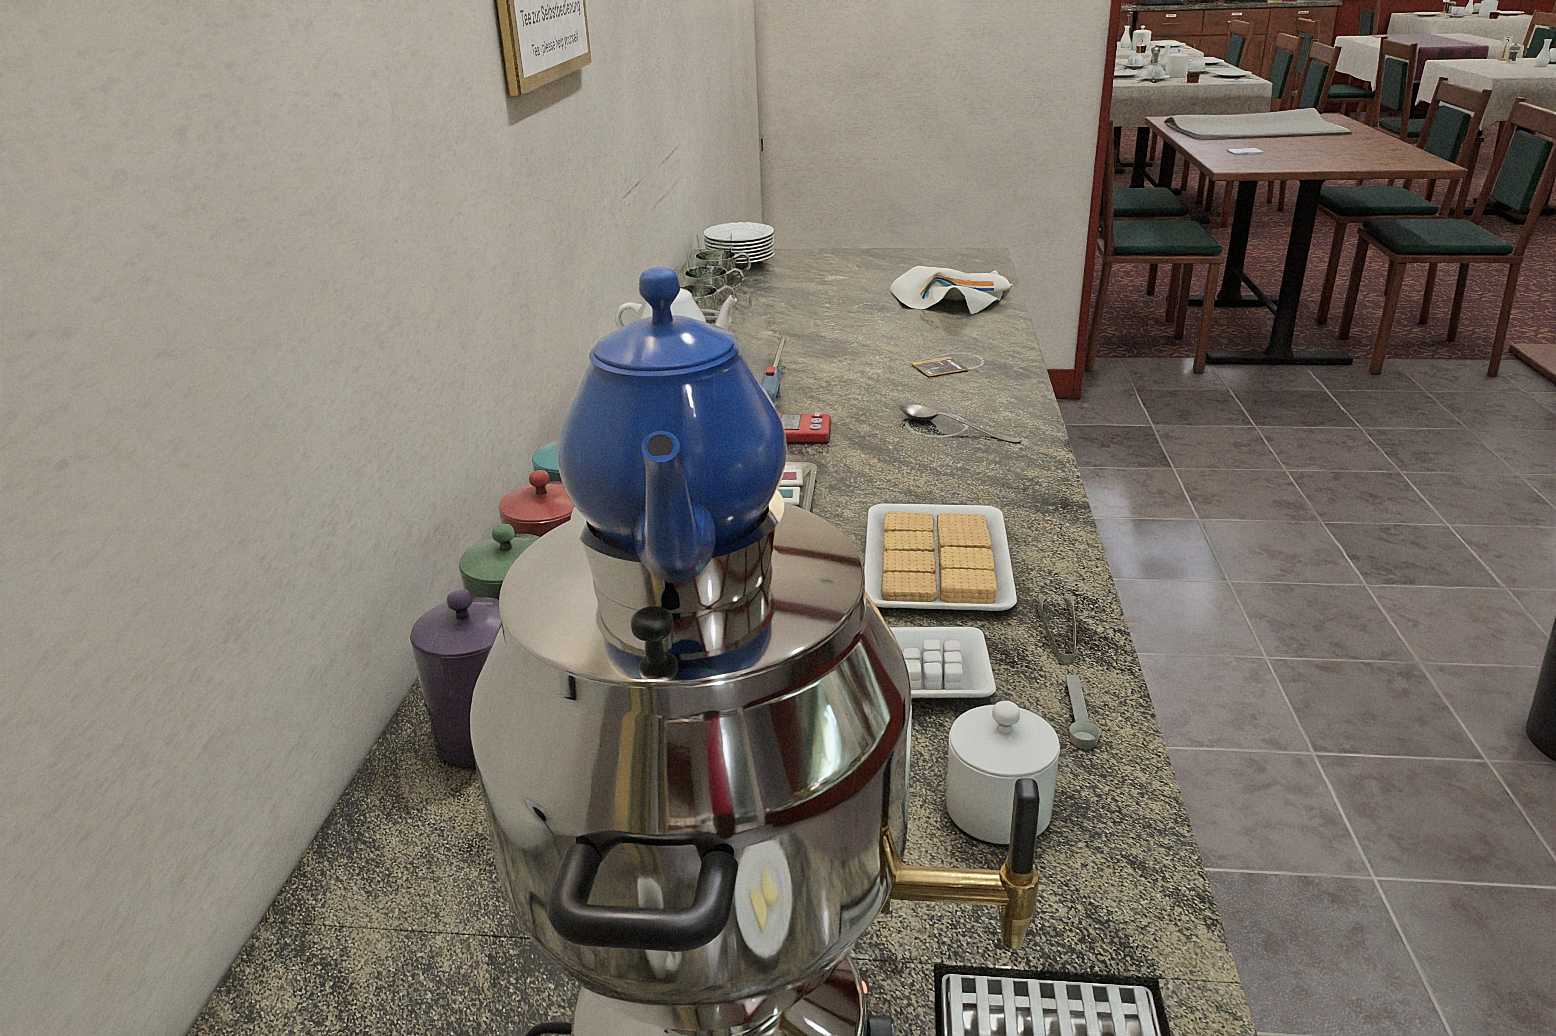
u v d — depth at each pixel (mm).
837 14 3427
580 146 1602
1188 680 2466
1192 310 4756
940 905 809
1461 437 3541
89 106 632
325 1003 751
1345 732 2294
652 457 395
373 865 862
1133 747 956
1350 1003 1727
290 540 852
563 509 1114
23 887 595
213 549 756
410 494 1062
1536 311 4601
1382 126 6036
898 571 1200
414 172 1056
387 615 1019
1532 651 2521
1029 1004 734
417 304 1069
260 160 802
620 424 457
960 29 3411
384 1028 732
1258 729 2311
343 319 927
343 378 929
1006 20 3386
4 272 574
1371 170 3622
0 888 580
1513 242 5540
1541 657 2500
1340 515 3112
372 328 978
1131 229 4130
